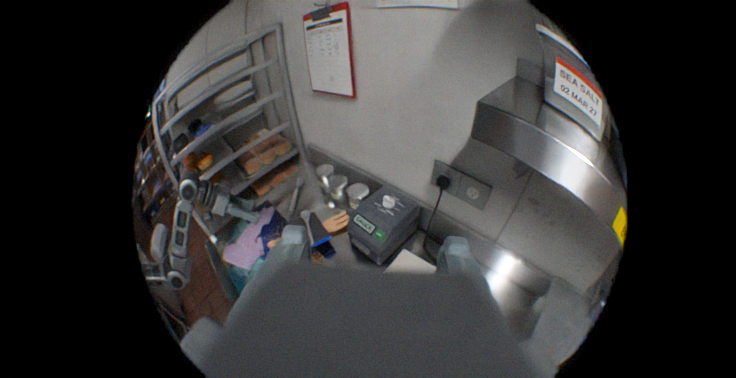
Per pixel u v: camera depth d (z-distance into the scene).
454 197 0.589
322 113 0.774
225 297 1.335
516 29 0.207
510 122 0.128
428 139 0.534
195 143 0.571
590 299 0.317
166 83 0.412
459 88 0.390
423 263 0.617
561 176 0.116
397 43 0.405
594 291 0.274
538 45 0.197
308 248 0.127
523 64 0.245
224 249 0.665
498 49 0.271
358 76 0.549
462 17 0.265
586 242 0.315
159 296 0.663
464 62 0.341
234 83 0.954
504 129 0.135
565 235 0.370
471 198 0.532
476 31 0.272
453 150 0.501
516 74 0.270
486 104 0.134
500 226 0.524
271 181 1.078
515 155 0.140
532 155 0.129
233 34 0.693
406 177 0.679
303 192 0.881
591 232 0.294
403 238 0.668
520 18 0.176
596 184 0.088
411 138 0.570
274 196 0.872
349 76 0.533
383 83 0.512
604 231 0.250
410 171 0.651
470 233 0.589
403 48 0.406
